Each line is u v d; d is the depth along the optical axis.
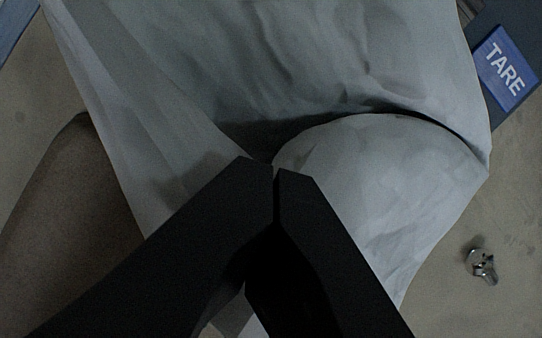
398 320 0.058
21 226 0.132
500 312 0.295
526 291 0.295
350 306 0.057
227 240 0.060
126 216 0.138
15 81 0.187
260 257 0.077
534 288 0.296
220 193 0.070
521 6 0.163
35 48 0.185
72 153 0.130
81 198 0.133
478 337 0.298
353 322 0.054
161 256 0.052
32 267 0.136
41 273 0.138
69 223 0.135
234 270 0.066
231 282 0.070
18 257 0.134
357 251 0.070
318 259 0.064
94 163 0.132
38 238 0.134
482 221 0.263
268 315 0.074
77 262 0.139
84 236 0.137
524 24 0.168
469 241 0.265
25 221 0.132
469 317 0.288
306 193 0.081
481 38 0.174
